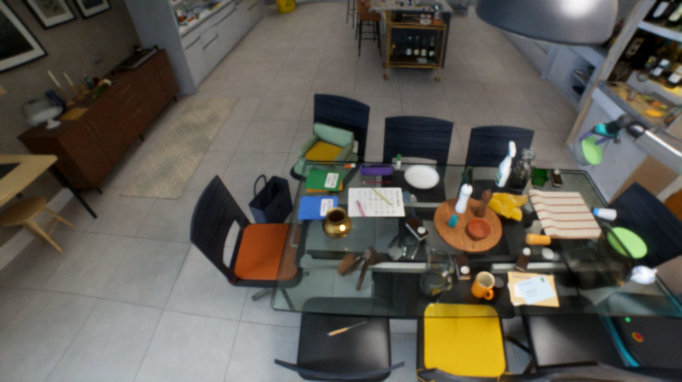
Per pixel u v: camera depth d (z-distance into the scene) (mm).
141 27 3736
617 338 1616
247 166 3190
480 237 1477
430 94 4124
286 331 1986
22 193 2478
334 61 4984
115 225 2665
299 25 6536
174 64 4118
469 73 4602
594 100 2781
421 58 4390
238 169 3163
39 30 2560
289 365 1042
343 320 1578
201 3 5199
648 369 1186
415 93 4148
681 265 2144
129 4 3522
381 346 1470
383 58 5022
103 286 2208
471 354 1387
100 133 2857
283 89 4350
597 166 2751
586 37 727
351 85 4352
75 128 2552
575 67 3843
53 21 2652
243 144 3462
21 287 2205
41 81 2595
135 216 2741
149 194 2940
